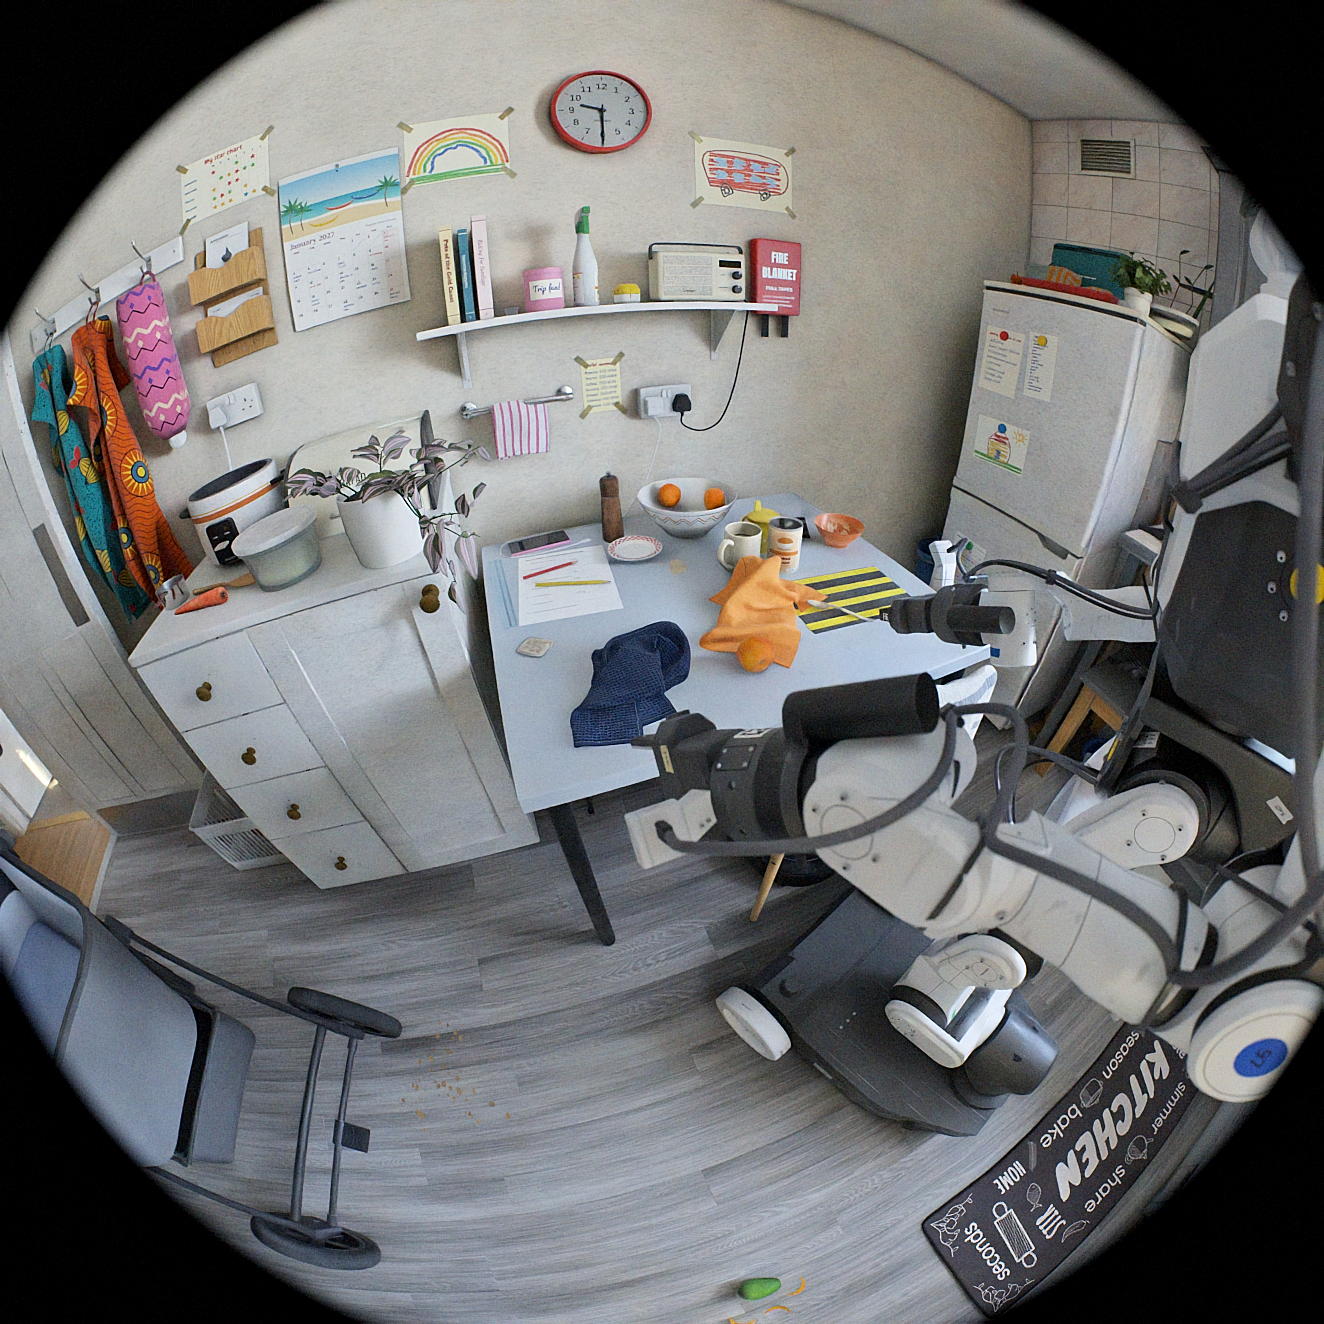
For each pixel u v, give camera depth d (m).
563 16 0.527
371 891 1.234
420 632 0.843
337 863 1.070
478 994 1.031
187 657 0.661
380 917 1.172
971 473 1.453
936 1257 0.433
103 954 0.299
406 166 0.697
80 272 0.396
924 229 1.166
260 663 0.739
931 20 0.501
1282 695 0.173
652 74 0.705
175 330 0.667
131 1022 0.294
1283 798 0.194
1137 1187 0.367
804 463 1.598
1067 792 0.489
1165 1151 0.406
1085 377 0.931
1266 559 0.159
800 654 0.886
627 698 0.782
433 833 1.172
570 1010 1.016
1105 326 0.805
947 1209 0.525
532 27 0.531
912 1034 0.713
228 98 0.345
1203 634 0.223
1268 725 0.191
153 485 0.791
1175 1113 0.475
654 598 1.038
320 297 0.811
